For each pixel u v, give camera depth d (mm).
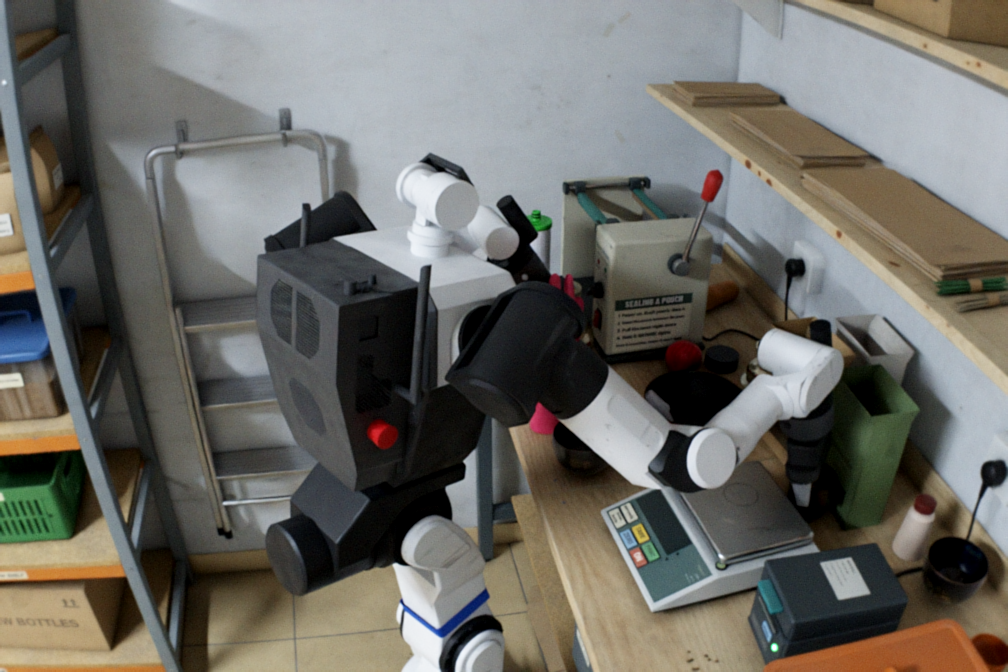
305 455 2311
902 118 1412
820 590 1093
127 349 2048
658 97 1872
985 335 952
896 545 1324
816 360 1204
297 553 1173
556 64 1956
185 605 2380
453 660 1488
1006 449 1173
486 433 2340
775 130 1548
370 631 2335
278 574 1237
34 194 1414
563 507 1456
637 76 2006
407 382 1110
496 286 1126
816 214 1277
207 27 1749
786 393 1188
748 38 1957
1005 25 966
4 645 2007
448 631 1470
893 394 1340
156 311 2060
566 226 2054
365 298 1017
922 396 1454
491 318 1076
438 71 1912
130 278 2002
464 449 1234
